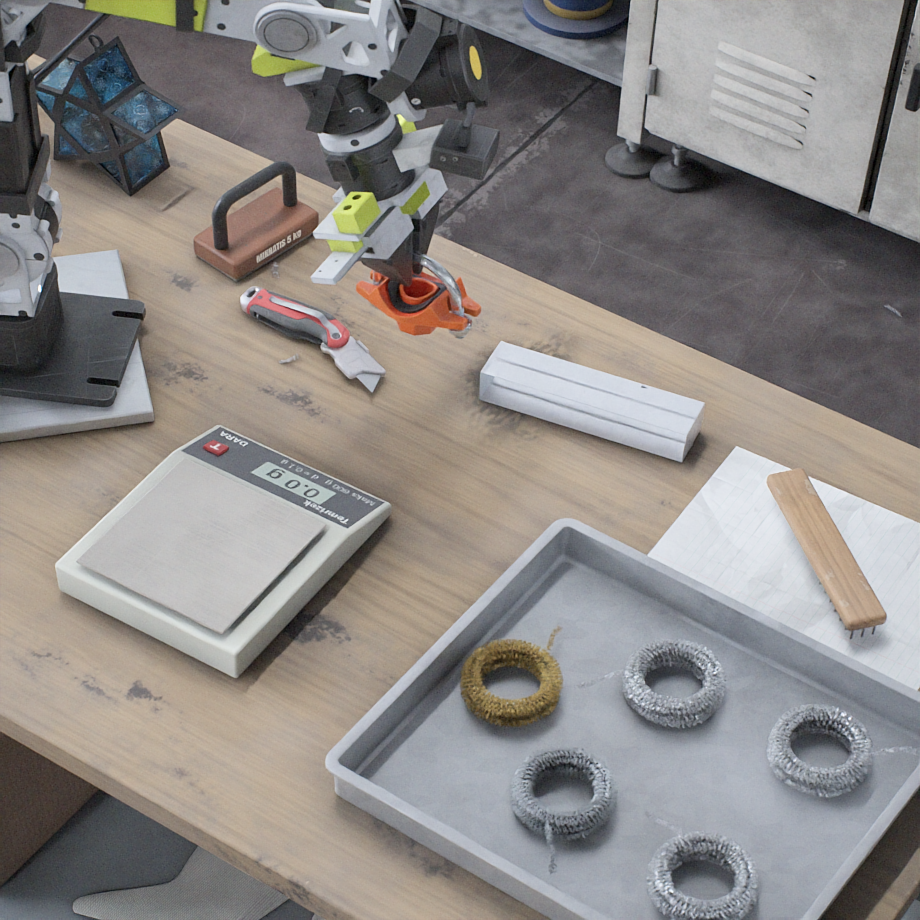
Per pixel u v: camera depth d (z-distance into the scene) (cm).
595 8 353.7
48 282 199.9
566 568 190.6
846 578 186.9
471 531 193.5
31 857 244.9
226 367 205.9
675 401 198.7
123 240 216.7
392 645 185.3
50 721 179.8
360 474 197.6
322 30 170.6
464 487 196.8
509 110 365.5
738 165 339.8
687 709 178.1
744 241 346.0
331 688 182.4
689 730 179.9
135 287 212.5
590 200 351.6
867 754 175.8
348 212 179.0
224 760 177.7
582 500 196.0
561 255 343.3
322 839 173.0
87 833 247.0
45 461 198.0
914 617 188.1
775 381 326.5
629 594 188.9
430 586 189.5
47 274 200.5
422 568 190.7
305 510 189.7
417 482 197.1
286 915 240.7
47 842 246.1
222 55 373.5
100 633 185.7
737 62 326.8
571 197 352.0
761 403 204.0
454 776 176.7
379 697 181.9
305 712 180.8
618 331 209.7
